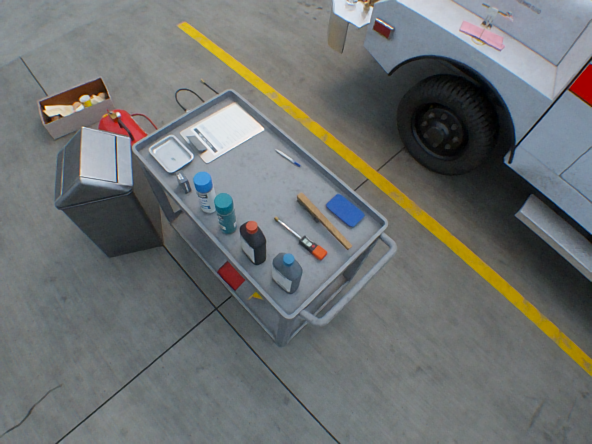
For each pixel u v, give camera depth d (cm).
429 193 249.7
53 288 195.0
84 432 161.2
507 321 208.2
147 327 190.3
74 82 276.6
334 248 135.4
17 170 231.3
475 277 221.0
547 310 213.4
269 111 274.8
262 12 341.6
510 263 227.9
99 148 158.6
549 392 188.3
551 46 172.9
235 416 172.9
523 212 197.7
